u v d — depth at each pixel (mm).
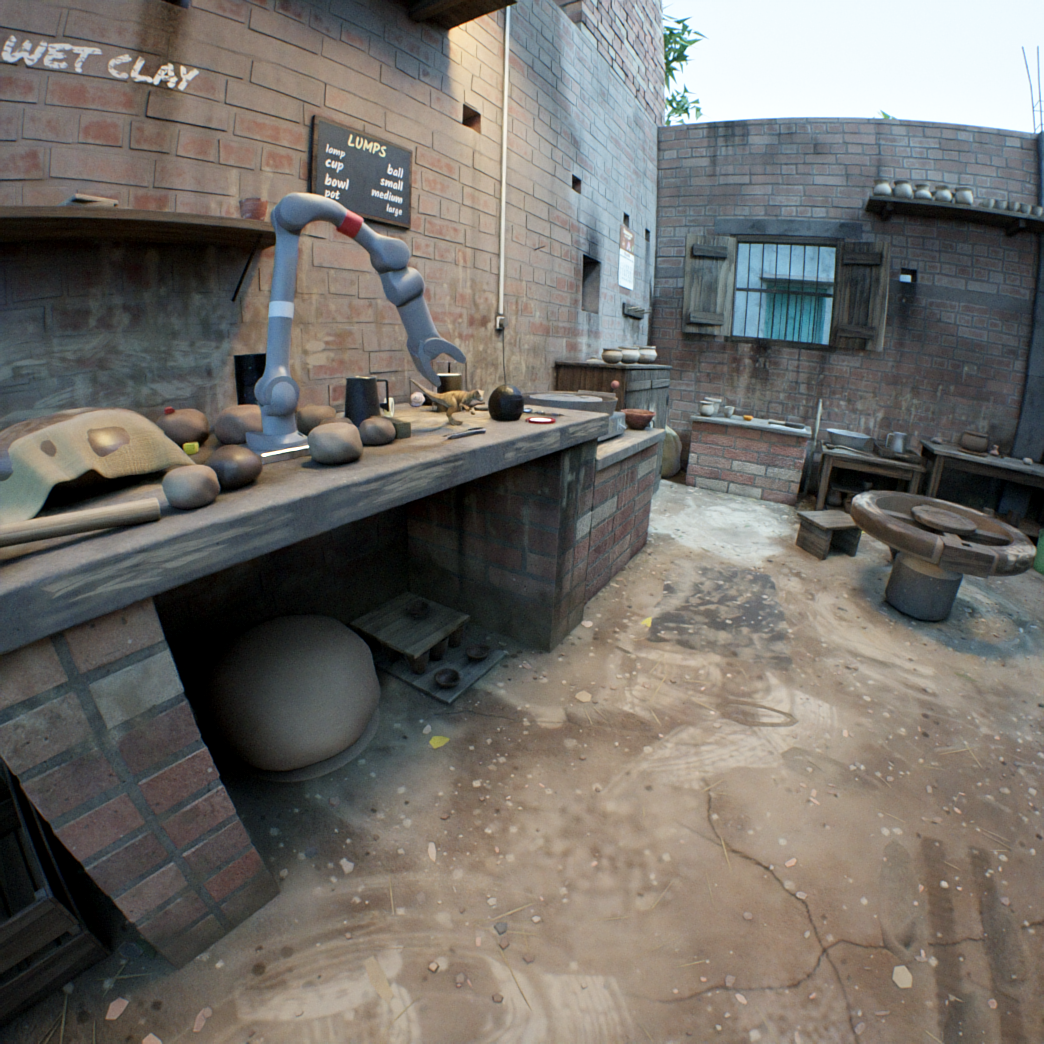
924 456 2798
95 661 439
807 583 2028
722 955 619
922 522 1611
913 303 2673
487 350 2060
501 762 1111
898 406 2937
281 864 785
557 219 2311
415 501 1729
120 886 456
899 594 1725
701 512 2991
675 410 3964
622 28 2486
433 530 1715
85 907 562
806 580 2058
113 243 802
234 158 968
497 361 2139
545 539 1452
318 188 1186
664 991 570
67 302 758
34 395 745
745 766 1062
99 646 442
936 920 570
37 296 699
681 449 3901
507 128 1812
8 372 686
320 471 750
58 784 396
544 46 1861
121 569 435
